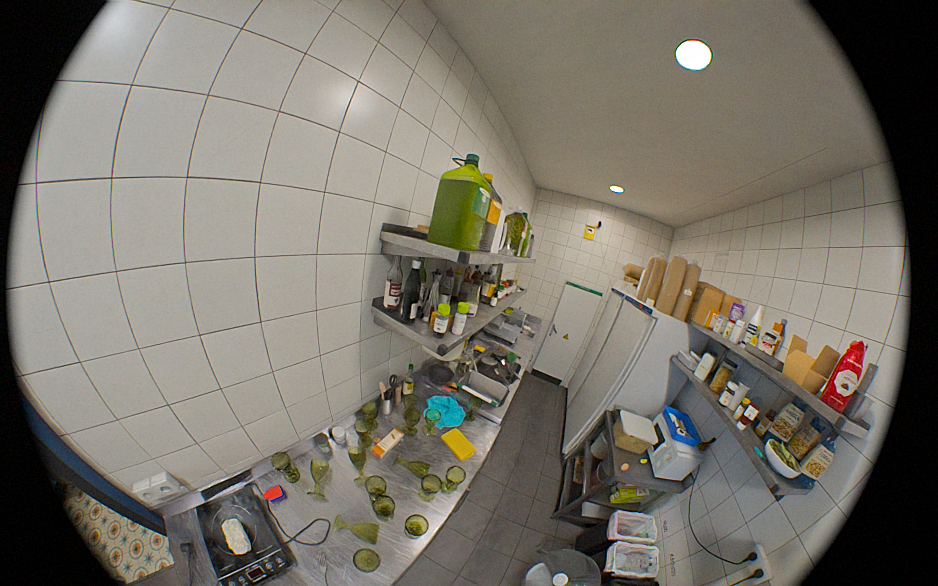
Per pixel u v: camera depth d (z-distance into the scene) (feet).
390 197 2.332
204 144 0.474
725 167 1.379
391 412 3.389
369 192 2.043
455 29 1.511
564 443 5.268
